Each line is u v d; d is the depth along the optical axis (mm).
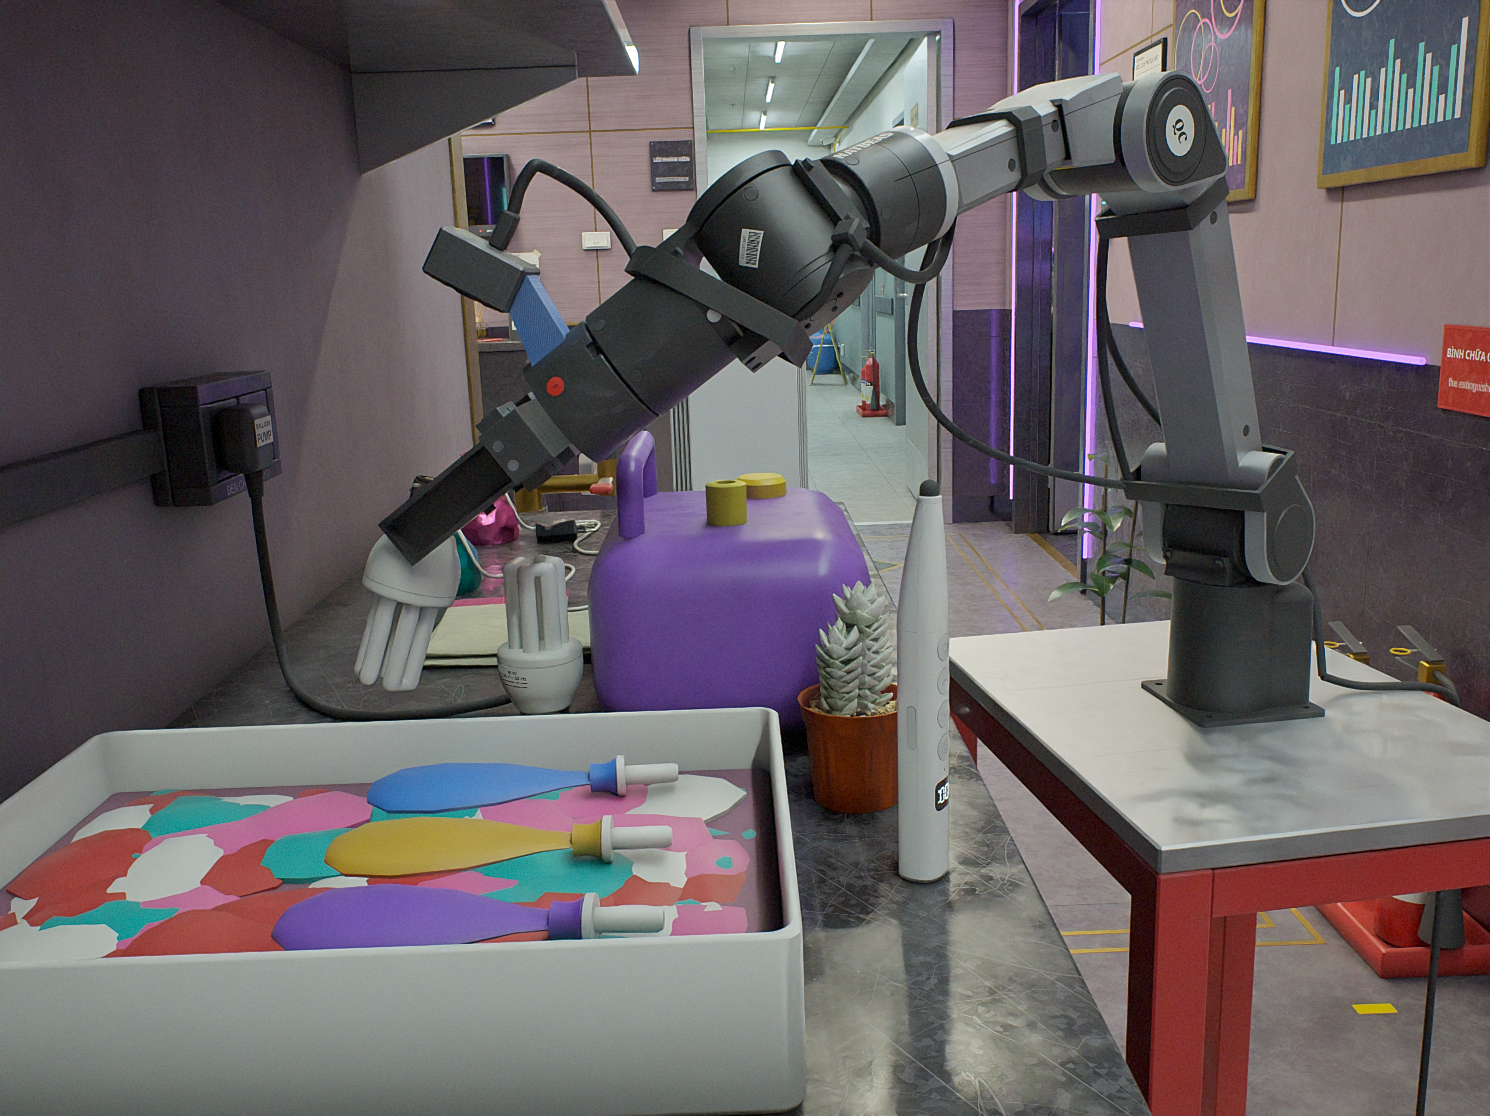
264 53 950
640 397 576
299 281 1009
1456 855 703
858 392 11955
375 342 1219
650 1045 374
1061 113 700
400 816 519
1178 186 692
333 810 519
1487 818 699
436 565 604
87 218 677
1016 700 902
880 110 9671
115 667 690
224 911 441
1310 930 2200
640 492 659
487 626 895
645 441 727
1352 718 844
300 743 559
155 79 765
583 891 446
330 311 1085
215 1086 375
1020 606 4336
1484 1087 1775
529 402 559
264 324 930
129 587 709
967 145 622
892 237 593
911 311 750
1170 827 693
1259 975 2070
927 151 602
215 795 551
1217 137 708
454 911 409
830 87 11166
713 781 536
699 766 564
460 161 1625
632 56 1168
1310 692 897
